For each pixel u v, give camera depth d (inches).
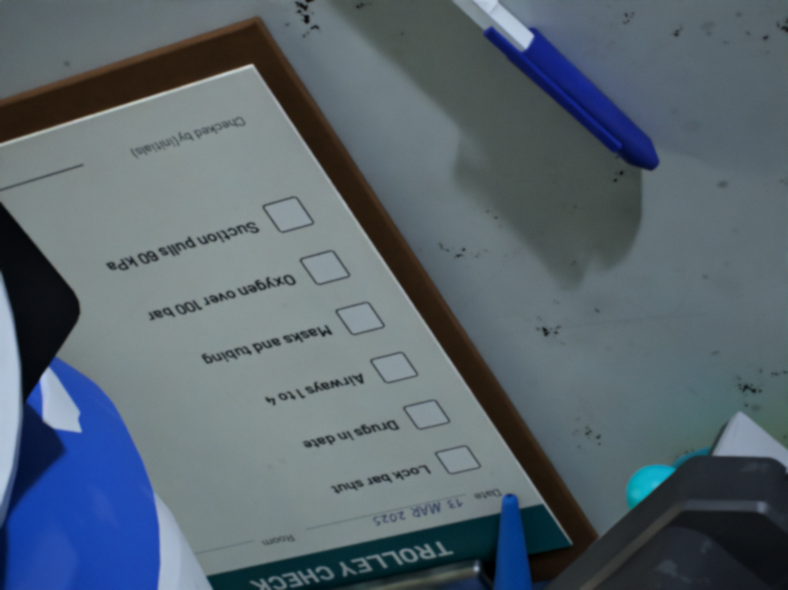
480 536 28.61
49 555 12.71
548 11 22.79
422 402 26.95
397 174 24.62
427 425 27.23
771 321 25.50
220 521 29.05
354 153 24.48
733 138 23.67
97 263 25.95
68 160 24.84
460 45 23.24
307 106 23.92
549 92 22.90
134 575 13.33
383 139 24.28
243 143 24.34
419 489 28.10
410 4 22.94
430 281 25.63
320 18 23.21
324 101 24.01
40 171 25.02
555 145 24.04
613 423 27.05
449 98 23.76
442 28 23.11
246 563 29.62
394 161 24.49
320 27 23.30
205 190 24.91
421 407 27.01
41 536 12.67
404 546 28.95
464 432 27.24
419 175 24.59
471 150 24.24
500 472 27.68
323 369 26.75
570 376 26.56
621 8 22.64
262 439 27.80
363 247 25.23
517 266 25.39
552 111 23.71
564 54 23.15
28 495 12.65
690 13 22.58
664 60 23.05
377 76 23.67
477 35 23.12
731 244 24.74
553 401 26.91
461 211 24.89
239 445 27.93
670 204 24.44
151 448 28.18
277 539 29.17
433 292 25.68
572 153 24.09
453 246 25.29
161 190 24.99
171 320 26.47
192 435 27.91
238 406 27.41
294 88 23.76
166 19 23.48
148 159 24.68
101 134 24.51
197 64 23.69
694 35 22.77
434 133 24.13
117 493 13.45
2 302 11.25
